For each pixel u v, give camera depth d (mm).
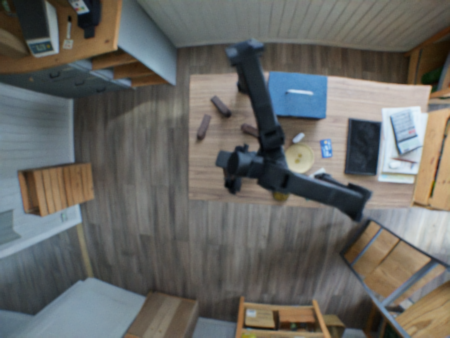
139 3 989
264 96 437
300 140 812
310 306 1709
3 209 1299
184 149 1797
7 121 1299
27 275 2741
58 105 1767
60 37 898
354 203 389
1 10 917
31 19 847
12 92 1318
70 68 1056
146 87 1774
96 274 2318
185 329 1567
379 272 1175
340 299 1742
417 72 1223
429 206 673
